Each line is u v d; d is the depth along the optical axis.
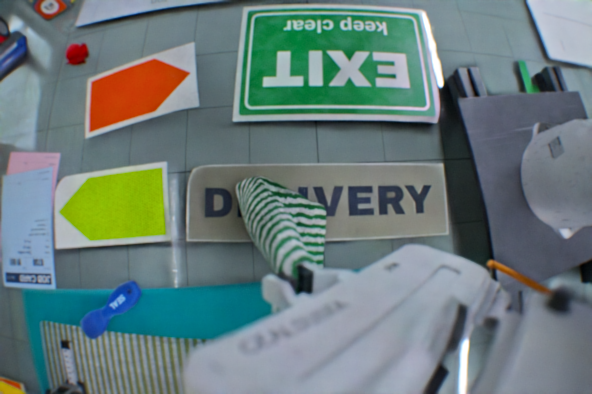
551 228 0.369
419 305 0.147
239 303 0.391
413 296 0.156
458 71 0.411
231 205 0.401
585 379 0.060
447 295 0.127
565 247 0.364
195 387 0.085
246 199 0.352
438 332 0.122
